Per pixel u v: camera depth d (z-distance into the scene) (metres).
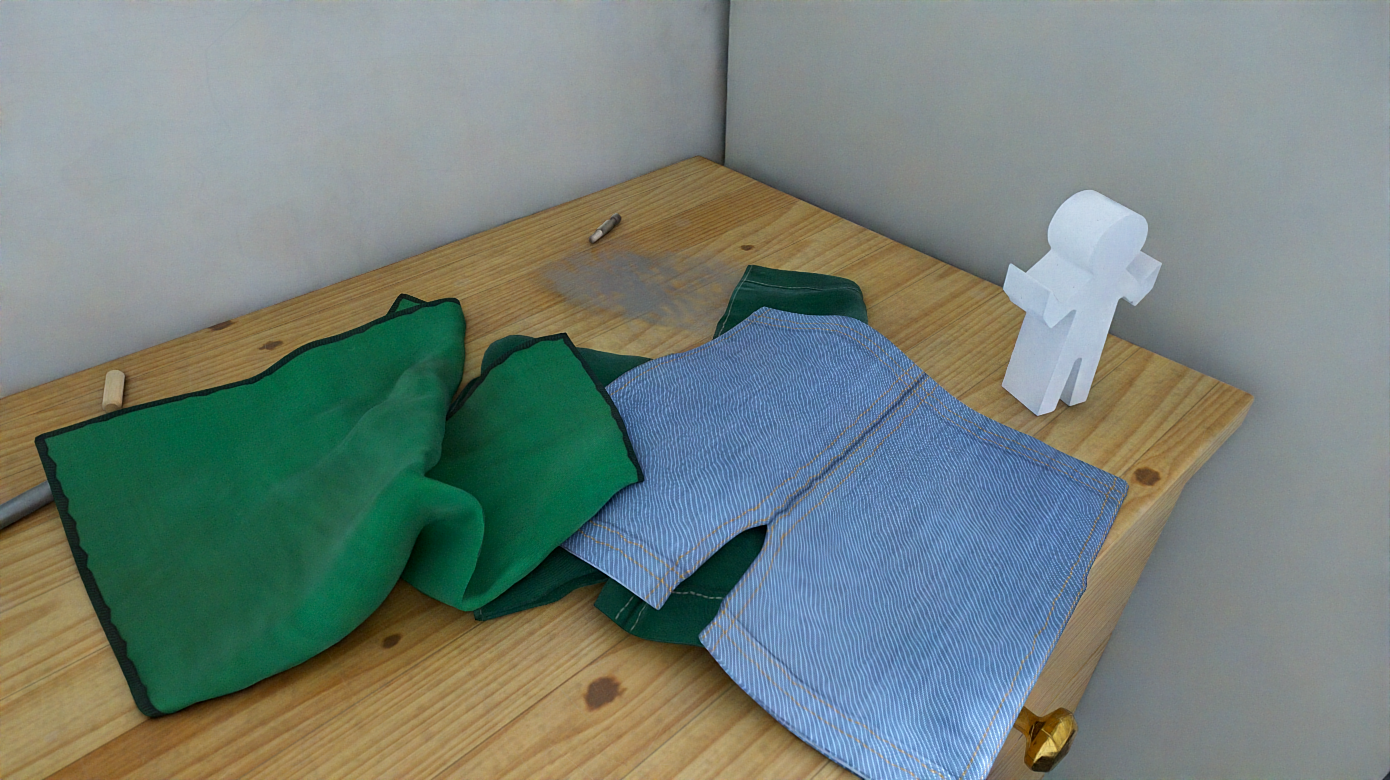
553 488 0.363
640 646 0.336
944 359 0.490
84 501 0.387
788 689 0.314
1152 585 0.597
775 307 0.507
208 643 0.330
